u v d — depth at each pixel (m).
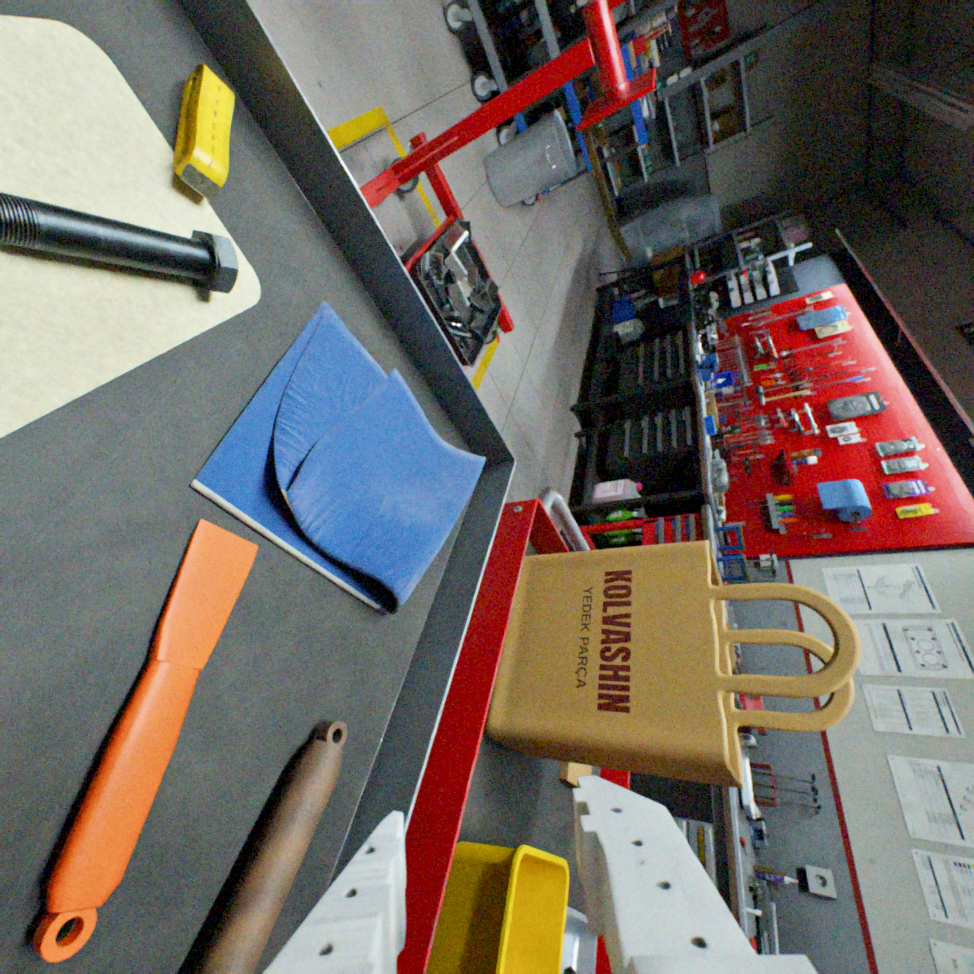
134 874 0.209
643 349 3.585
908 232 4.341
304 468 0.303
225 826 0.245
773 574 2.524
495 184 2.774
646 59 3.392
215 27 0.294
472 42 2.887
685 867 0.071
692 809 2.146
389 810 0.306
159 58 0.274
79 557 0.208
